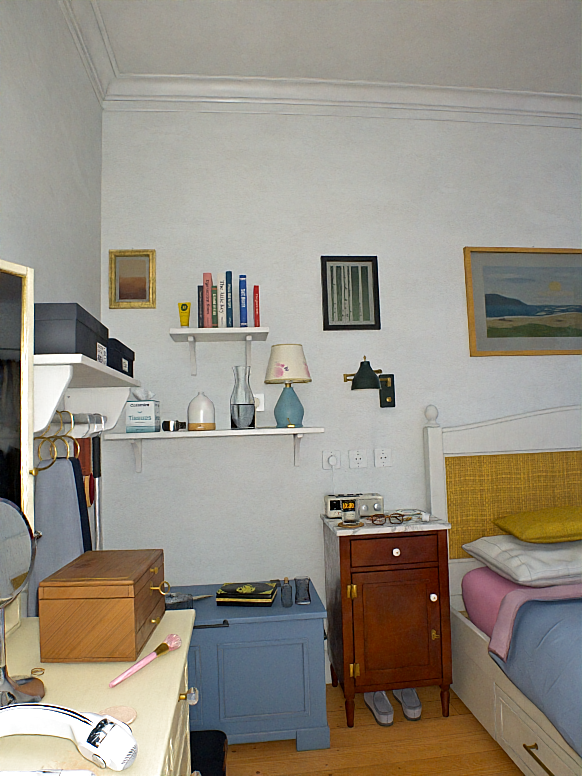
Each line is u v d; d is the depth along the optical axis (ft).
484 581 6.636
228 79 7.687
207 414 6.802
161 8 6.304
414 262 8.056
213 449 7.528
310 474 7.647
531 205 8.342
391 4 6.360
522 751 5.110
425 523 6.550
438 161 8.227
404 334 7.953
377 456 7.740
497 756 5.553
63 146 5.869
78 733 1.856
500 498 7.707
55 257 5.577
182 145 7.812
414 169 8.173
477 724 6.192
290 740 6.038
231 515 7.485
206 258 7.723
